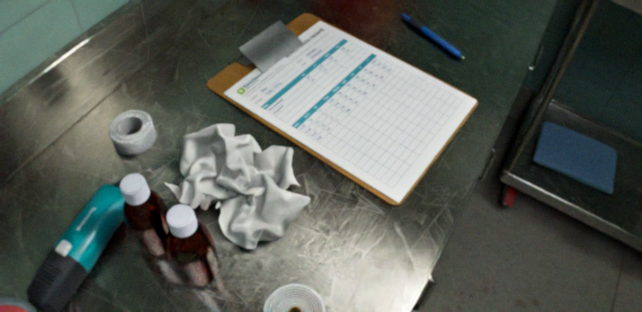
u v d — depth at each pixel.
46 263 0.441
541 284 1.472
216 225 0.528
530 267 1.510
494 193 1.691
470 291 1.450
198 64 0.692
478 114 0.660
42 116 0.551
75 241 0.457
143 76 0.671
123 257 0.495
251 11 0.781
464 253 1.534
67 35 0.556
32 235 0.501
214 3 0.761
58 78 0.550
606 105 1.683
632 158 1.624
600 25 1.503
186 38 0.729
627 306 1.427
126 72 0.654
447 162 0.603
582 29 1.087
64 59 0.546
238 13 0.775
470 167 0.600
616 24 1.468
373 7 0.807
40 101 0.539
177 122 0.619
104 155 0.578
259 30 0.749
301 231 0.530
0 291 0.455
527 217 1.633
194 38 0.729
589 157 1.574
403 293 0.490
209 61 0.697
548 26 1.617
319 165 0.589
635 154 1.637
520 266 1.511
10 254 0.483
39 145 0.565
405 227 0.540
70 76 0.566
